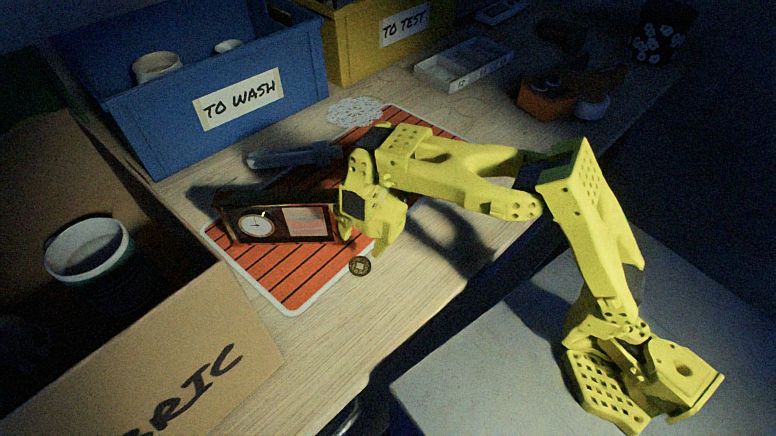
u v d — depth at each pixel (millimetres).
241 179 612
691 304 429
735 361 388
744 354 392
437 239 532
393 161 306
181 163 620
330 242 518
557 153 266
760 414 355
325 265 503
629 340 334
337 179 605
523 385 377
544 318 422
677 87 953
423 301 473
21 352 405
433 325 1106
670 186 1099
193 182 610
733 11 800
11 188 397
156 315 251
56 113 394
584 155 255
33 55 602
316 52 678
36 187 414
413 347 1066
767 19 768
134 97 512
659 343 328
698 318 418
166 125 569
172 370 291
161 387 292
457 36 913
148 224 544
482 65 816
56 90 649
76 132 416
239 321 324
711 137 958
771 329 409
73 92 723
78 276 381
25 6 611
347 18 680
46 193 425
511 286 1183
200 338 297
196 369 313
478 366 390
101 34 654
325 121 706
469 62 829
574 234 264
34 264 454
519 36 910
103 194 474
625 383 357
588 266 271
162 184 608
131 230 529
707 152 982
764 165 907
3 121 622
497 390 375
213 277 273
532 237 1192
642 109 722
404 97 752
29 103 633
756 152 905
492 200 272
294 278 492
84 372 231
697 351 395
